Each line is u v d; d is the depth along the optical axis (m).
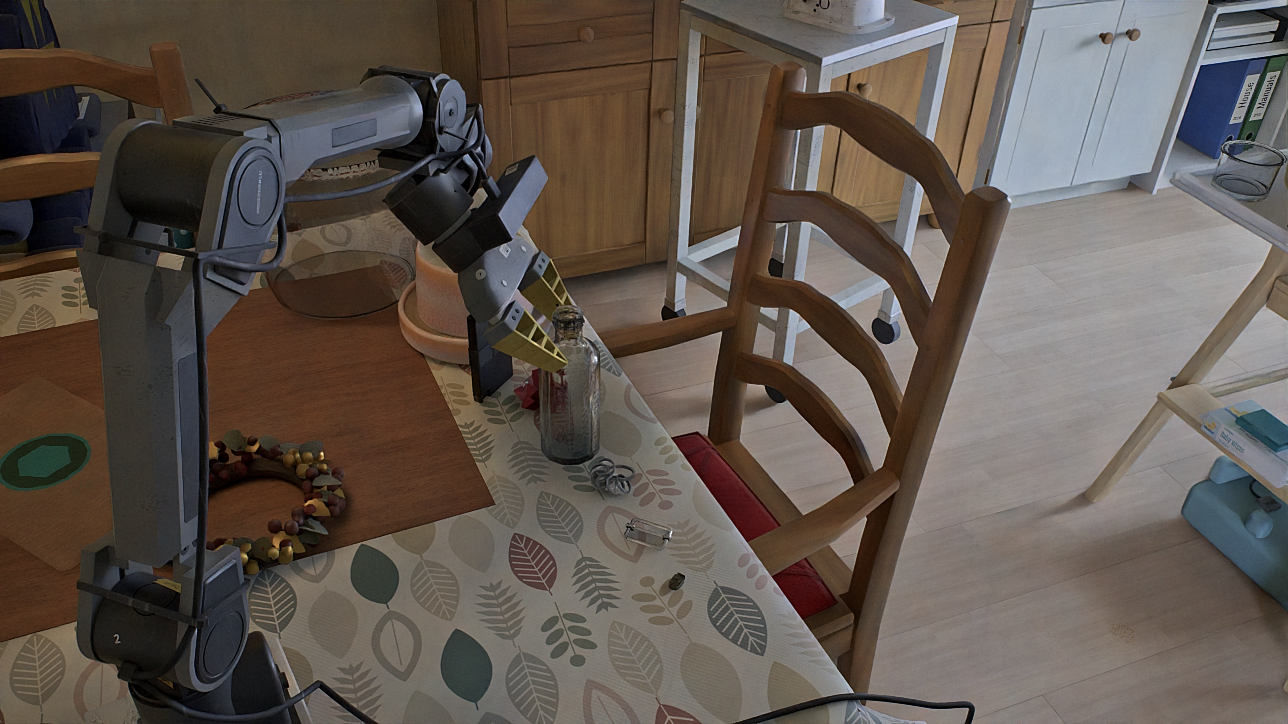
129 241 0.590
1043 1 2.724
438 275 1.126
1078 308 2.745
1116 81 2.973
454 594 0.906
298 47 2.498
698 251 2.509
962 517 2.116
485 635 0.872
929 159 1.112
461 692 0.827
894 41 2.030
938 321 1.112
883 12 2.073
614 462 1.044
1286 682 1.805
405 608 0.892
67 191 1.321
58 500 0.977
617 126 2.455
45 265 1.352
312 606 0.890
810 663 0.856
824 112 1.253
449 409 1.102
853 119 1.214
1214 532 2.047
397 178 0.808
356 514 0.977
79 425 1.061
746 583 0.923
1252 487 2.064
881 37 2.012
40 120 1.462
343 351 1.177
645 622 0.888
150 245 0.586
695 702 0.824
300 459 0.993
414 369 1.155
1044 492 2.182
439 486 1.010
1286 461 1.731
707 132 2.553
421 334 1.151
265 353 1.169
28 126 1.416
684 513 0.989
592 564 0.938
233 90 2.498
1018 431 2.337
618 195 2.560
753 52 2.043
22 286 1.257
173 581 0.692
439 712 0.812
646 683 0.838
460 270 0.932
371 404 1.105
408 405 1.105
